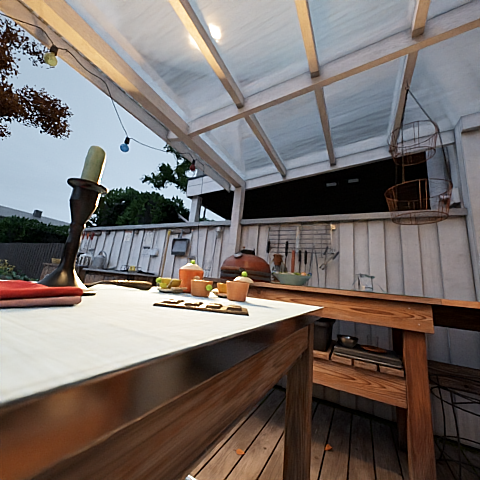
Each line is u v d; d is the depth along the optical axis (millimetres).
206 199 3780
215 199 3764
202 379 150
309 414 552
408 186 3102
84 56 1330
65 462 102
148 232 3321
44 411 75
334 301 1304
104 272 2877
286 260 2282
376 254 1911
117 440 123
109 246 3688
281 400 1792
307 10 1051
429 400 1047
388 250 1897
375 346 1334
